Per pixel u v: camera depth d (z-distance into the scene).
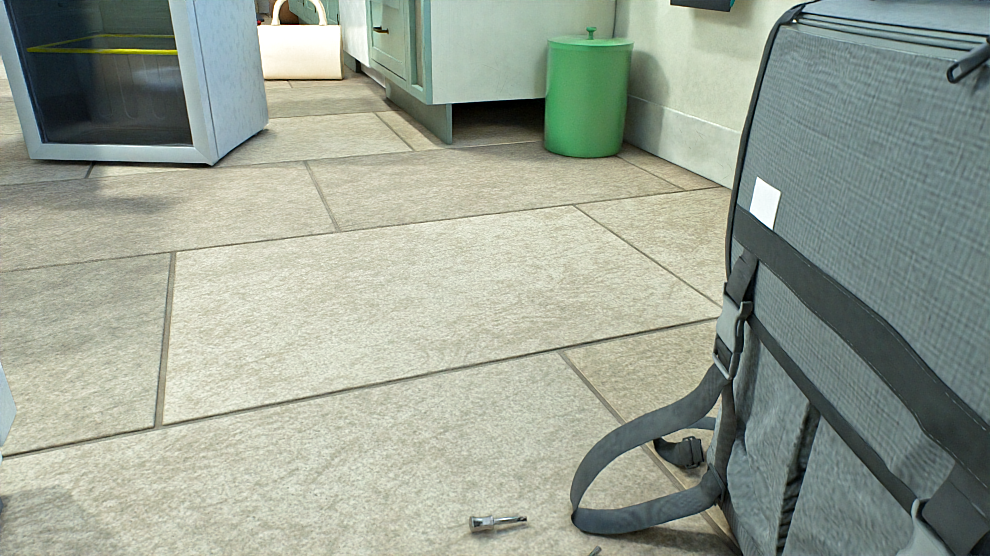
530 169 1.806
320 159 1.874
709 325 1.054
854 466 0.436
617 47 1.792
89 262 1.239
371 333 1.016
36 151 1.764
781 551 0.540
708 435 0.811
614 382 0.909
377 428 0.814
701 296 1.142
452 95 1.973
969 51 0.324
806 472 0.489
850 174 0.413
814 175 0.454
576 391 0.889
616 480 0.739
